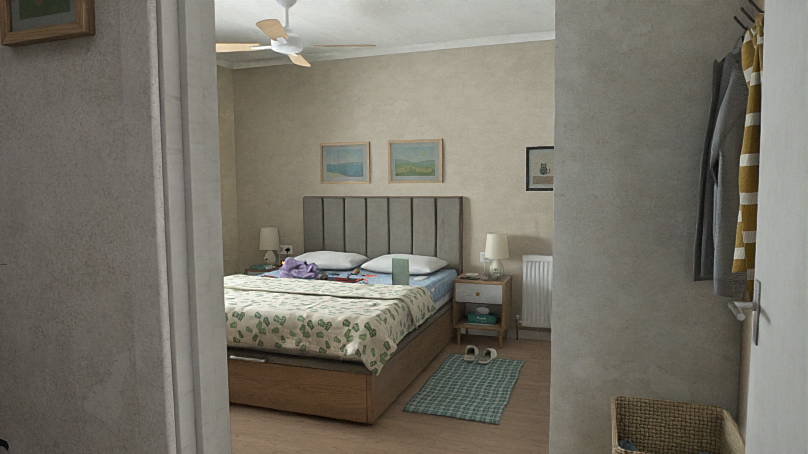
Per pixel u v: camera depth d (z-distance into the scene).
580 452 2.063
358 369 2.885
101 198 0.716
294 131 5.134
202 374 0.725
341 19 3.913
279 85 5.149
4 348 0.808
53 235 0.753
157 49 0.663
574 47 1.953
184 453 0.711
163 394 0.690
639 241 1.934
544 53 4.322
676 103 1.857
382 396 3.024
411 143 4.744
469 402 3.227
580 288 2.015
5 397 0.817
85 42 0.705
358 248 4.933
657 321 1.935
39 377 0.787
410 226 4.753
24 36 0.717
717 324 1.870
